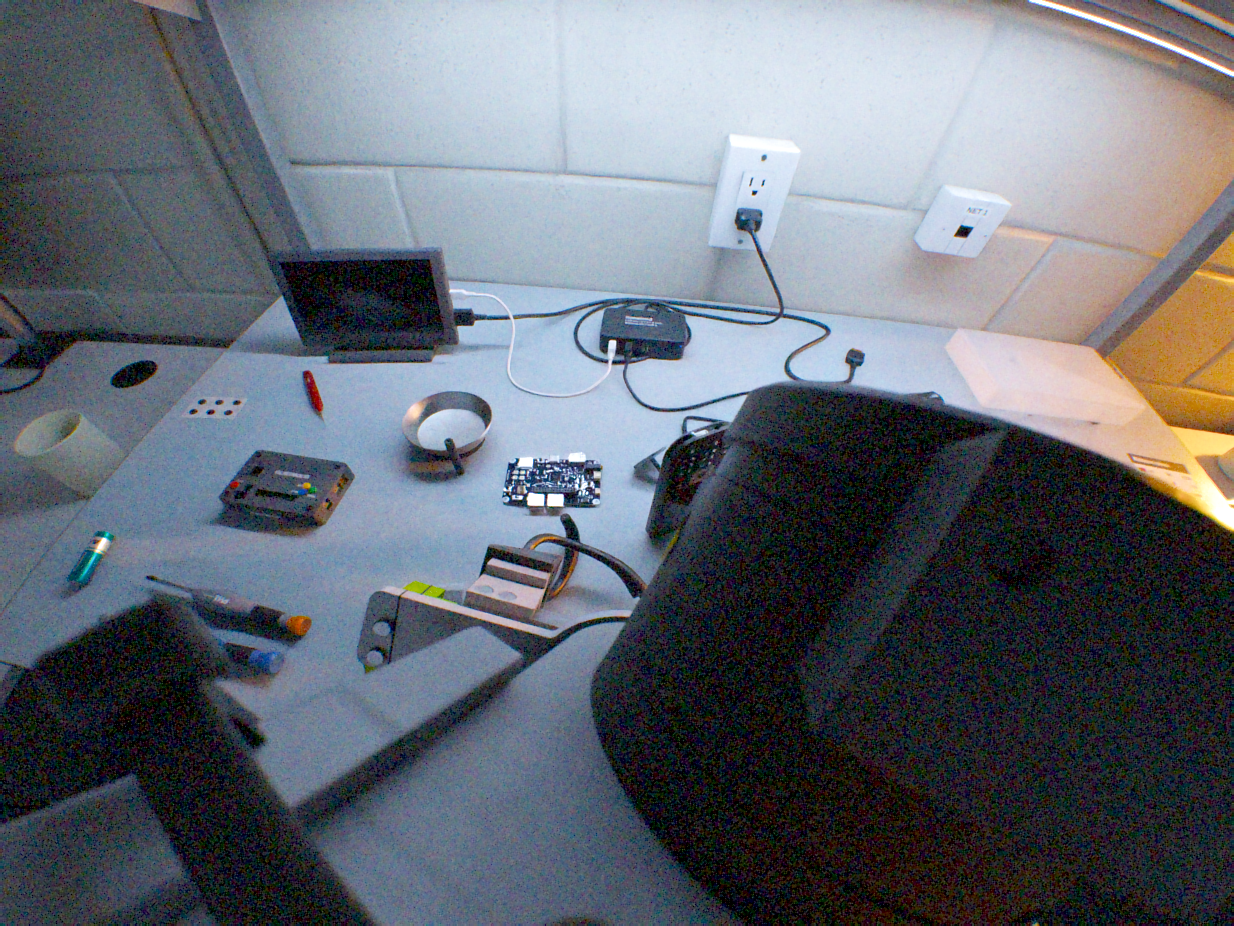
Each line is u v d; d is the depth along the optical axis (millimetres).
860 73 407
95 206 563
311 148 502
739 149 442
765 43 396
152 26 383
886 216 520
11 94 427
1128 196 457
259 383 492
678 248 581
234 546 367
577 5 383
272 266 446
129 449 569
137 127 477
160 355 692
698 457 303
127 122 472
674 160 493
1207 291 531
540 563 173
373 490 410
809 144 466
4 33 366
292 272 452
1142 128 398
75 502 512
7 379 645
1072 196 470
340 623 333
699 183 514
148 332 765
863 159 472
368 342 514
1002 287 576
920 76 401
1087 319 597
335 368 512
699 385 522
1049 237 515
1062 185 462
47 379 648
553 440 459
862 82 413
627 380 506
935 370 567
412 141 493
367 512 395
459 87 446
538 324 582
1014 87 395
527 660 138
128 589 336
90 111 457
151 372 663
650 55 413
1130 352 632
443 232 585
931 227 499
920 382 550
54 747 895
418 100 457
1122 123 399
